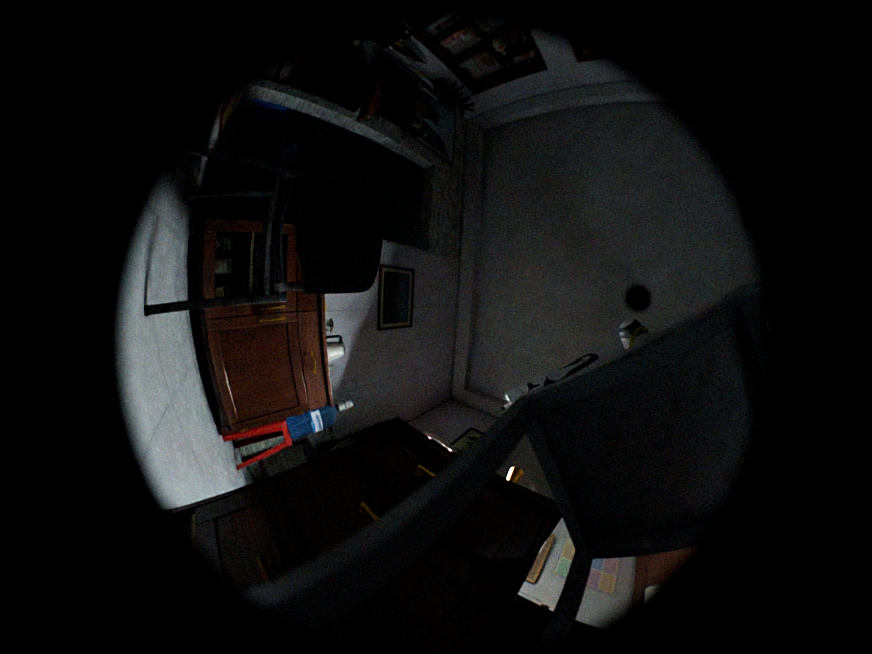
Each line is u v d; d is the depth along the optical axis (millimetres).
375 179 4331
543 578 789
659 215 1373
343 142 2779
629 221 1617
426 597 196
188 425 416
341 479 435
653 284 1587
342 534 292
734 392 119
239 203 2049
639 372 196
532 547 281
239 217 2128
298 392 1138
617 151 1442
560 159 1913
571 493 273
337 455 511
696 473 148
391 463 519
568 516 262
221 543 167
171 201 284
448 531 329
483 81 1595
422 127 1813
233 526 214
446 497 141
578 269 2117
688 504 146
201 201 591
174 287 428
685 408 171
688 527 133
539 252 2385
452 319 3033
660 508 179
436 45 1006
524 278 2574
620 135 1338
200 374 687
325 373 1269
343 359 1821
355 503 374
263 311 908
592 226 1905
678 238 1294
